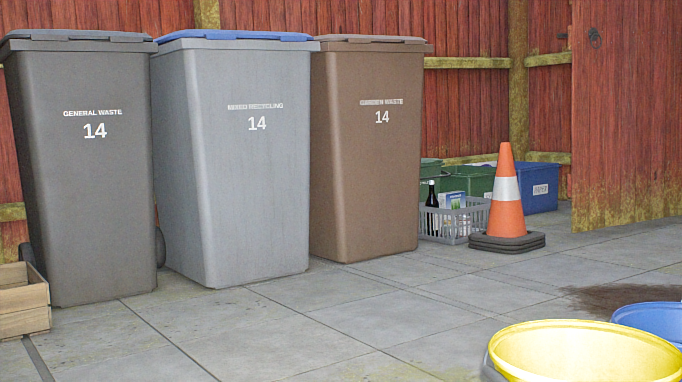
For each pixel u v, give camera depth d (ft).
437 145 14.372
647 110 10.803
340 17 12.702
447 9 14.183
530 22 15.099
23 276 8.156
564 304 7.214
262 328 6.848
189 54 7.883
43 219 7.707
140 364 6.002
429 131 14.185
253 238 8.641
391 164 9.789
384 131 9.635
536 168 13.007
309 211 9.151
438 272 8.851
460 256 9.741
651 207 11.070
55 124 7.616
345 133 9.235
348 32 12.816
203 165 8.138
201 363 5.951
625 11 10.352
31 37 7.235
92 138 7.853
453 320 6.835
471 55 14.690
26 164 8.004
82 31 7.639
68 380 5.713
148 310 7.683
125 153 8.082
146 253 8.372
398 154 9.844
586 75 10.088
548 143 15.049
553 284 8.028
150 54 8.263
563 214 13.002
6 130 9.656
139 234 8.294
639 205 10.926
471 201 11.905
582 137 10.171
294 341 6.412
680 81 11.127
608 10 10.177
